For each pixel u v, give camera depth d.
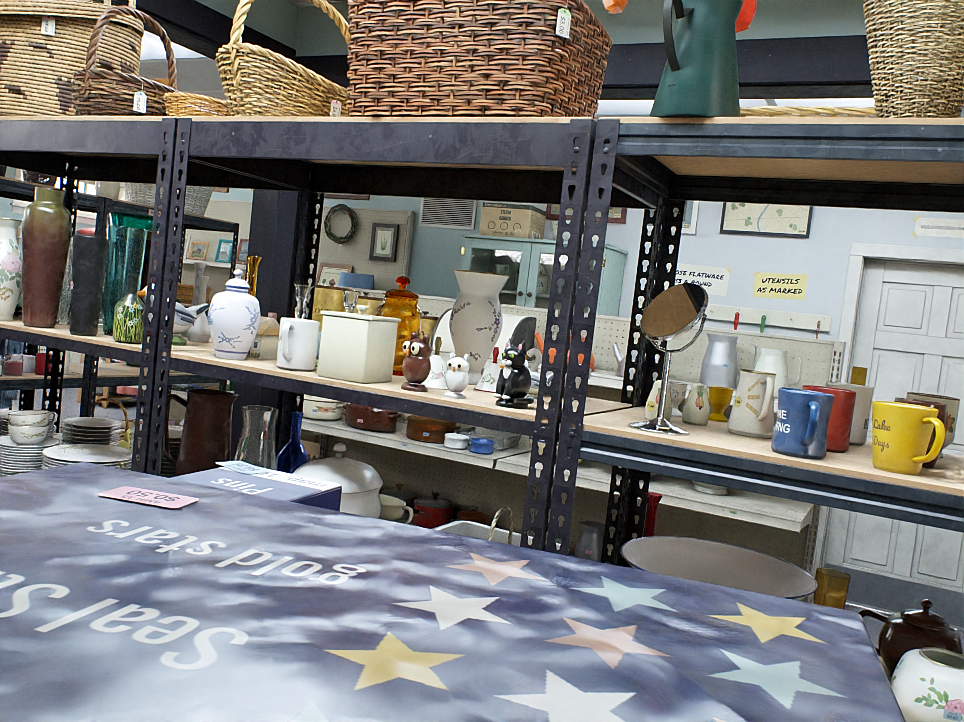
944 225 4.733
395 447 3.315
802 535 3.036
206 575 0.164
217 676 0.123
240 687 0.121
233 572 0.168
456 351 1.860
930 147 1.159
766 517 2.700
